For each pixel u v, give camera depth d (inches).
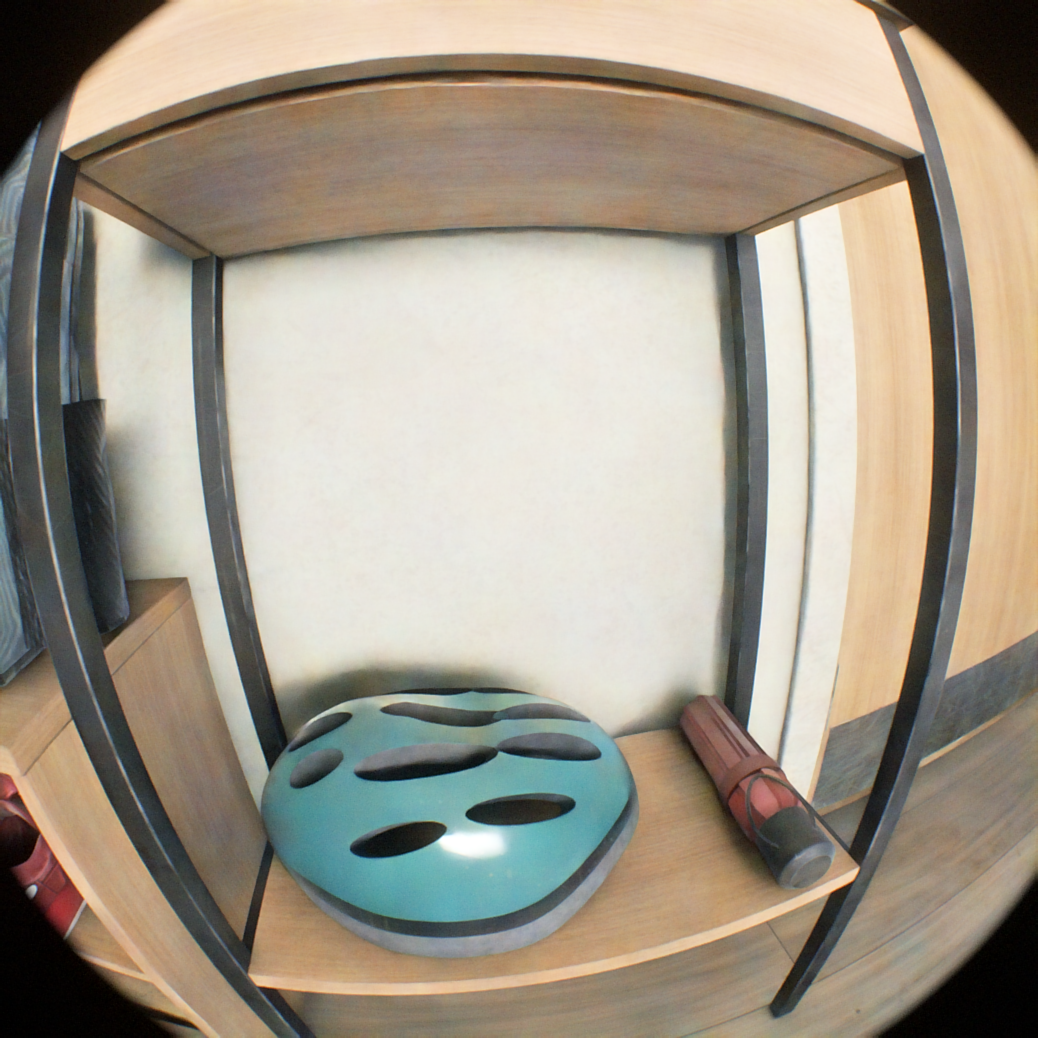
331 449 17.43
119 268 14.63
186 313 15.59
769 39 6.60
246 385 16.52
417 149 9.55
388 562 18.47
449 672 19.60
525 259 17.19
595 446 18.82
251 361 16.39
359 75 6.34
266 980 9.14
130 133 5.72
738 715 20.19
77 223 11.22
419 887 10.31
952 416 8.99
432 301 17.02
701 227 16.00
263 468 17.16
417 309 16.99
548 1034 15.01
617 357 18.33
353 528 18.05
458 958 10.58
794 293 18.87
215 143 7.20
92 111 5.03
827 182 10.51
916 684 10.41
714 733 17.04
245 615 16.36
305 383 16.87
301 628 18.41
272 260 15.80
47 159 5.08
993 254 20.46
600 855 12.12
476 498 18.53
